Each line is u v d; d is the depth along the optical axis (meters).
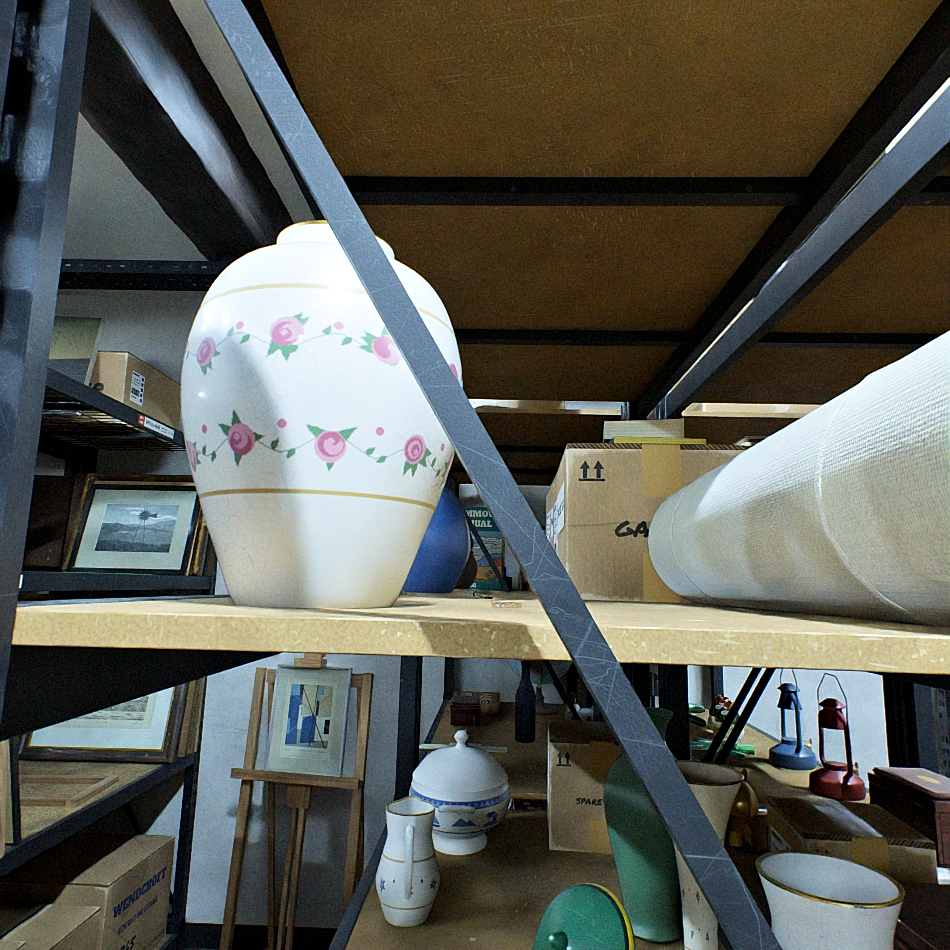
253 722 2.889
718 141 0.739
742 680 3.206
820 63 0.630
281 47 0.627
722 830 0.880
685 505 0.693
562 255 0.999
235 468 0.350
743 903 0.215
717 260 1.003
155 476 3.246
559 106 0.692
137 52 1.623
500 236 0.950
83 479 3.353
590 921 0.855
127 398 2.837
